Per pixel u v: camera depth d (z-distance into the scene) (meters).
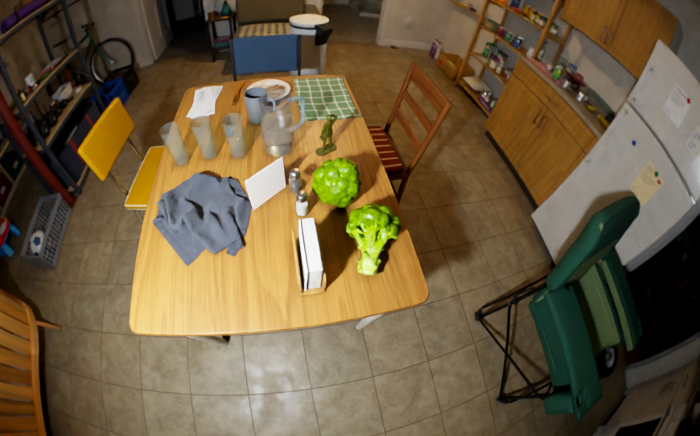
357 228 0.630
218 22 2.633
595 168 1.043
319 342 1.178
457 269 1.457
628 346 0.540
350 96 1.109
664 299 1.180
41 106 1.959
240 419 0.906
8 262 1.002
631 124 0.727
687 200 0.385
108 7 1.879
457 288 1.385
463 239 1.585
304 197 0.671
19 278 0.979
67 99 1.360
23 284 0.969
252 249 0.661
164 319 0.522
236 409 0.934
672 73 0.338
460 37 2.964
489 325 1.251
